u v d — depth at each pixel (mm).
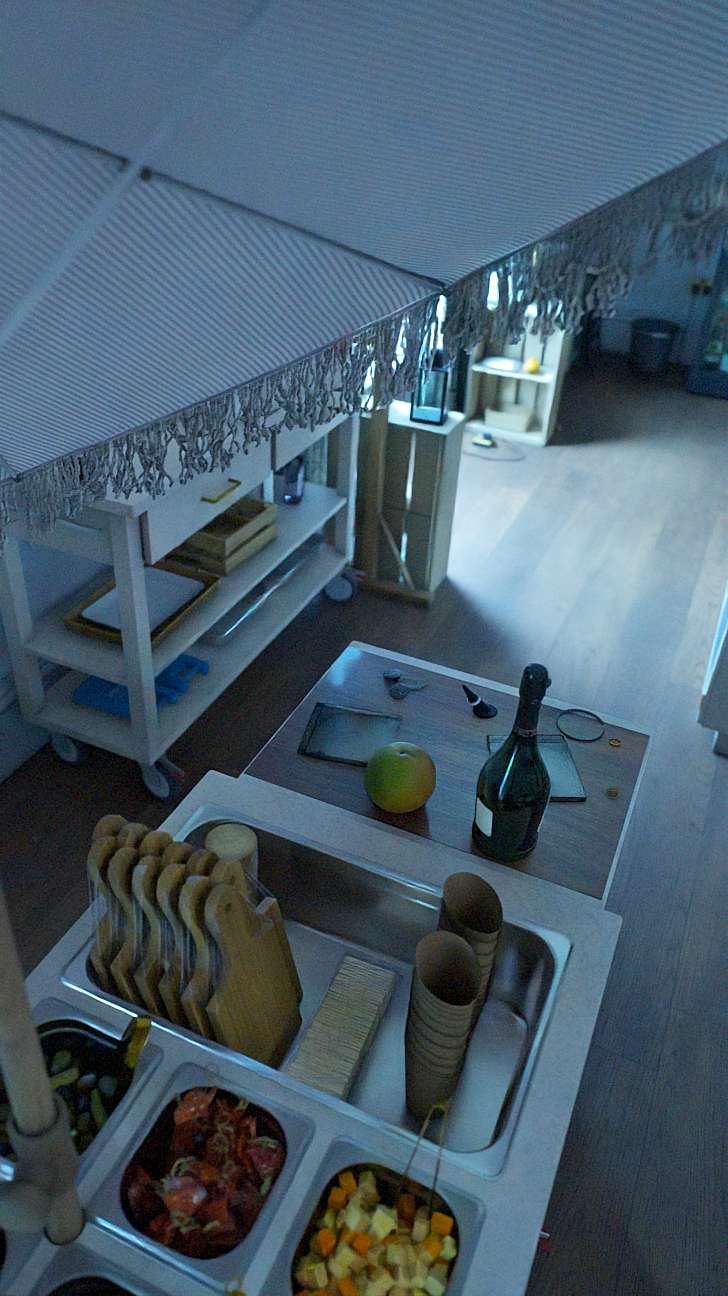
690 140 779
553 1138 945
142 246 825
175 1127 974
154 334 982
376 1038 1188
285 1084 973
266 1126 962
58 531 2043
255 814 1297
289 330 1073
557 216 916
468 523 3838
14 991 649
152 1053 994
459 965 1022
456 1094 1132
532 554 3647
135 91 616
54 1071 1010
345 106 662
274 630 2787
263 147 710
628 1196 1677
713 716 2626
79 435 1190
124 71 592
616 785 1411
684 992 2036
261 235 871
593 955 1132
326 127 688
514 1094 985
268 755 1426
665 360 5579
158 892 1025
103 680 2491
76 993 1053
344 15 562
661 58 647
